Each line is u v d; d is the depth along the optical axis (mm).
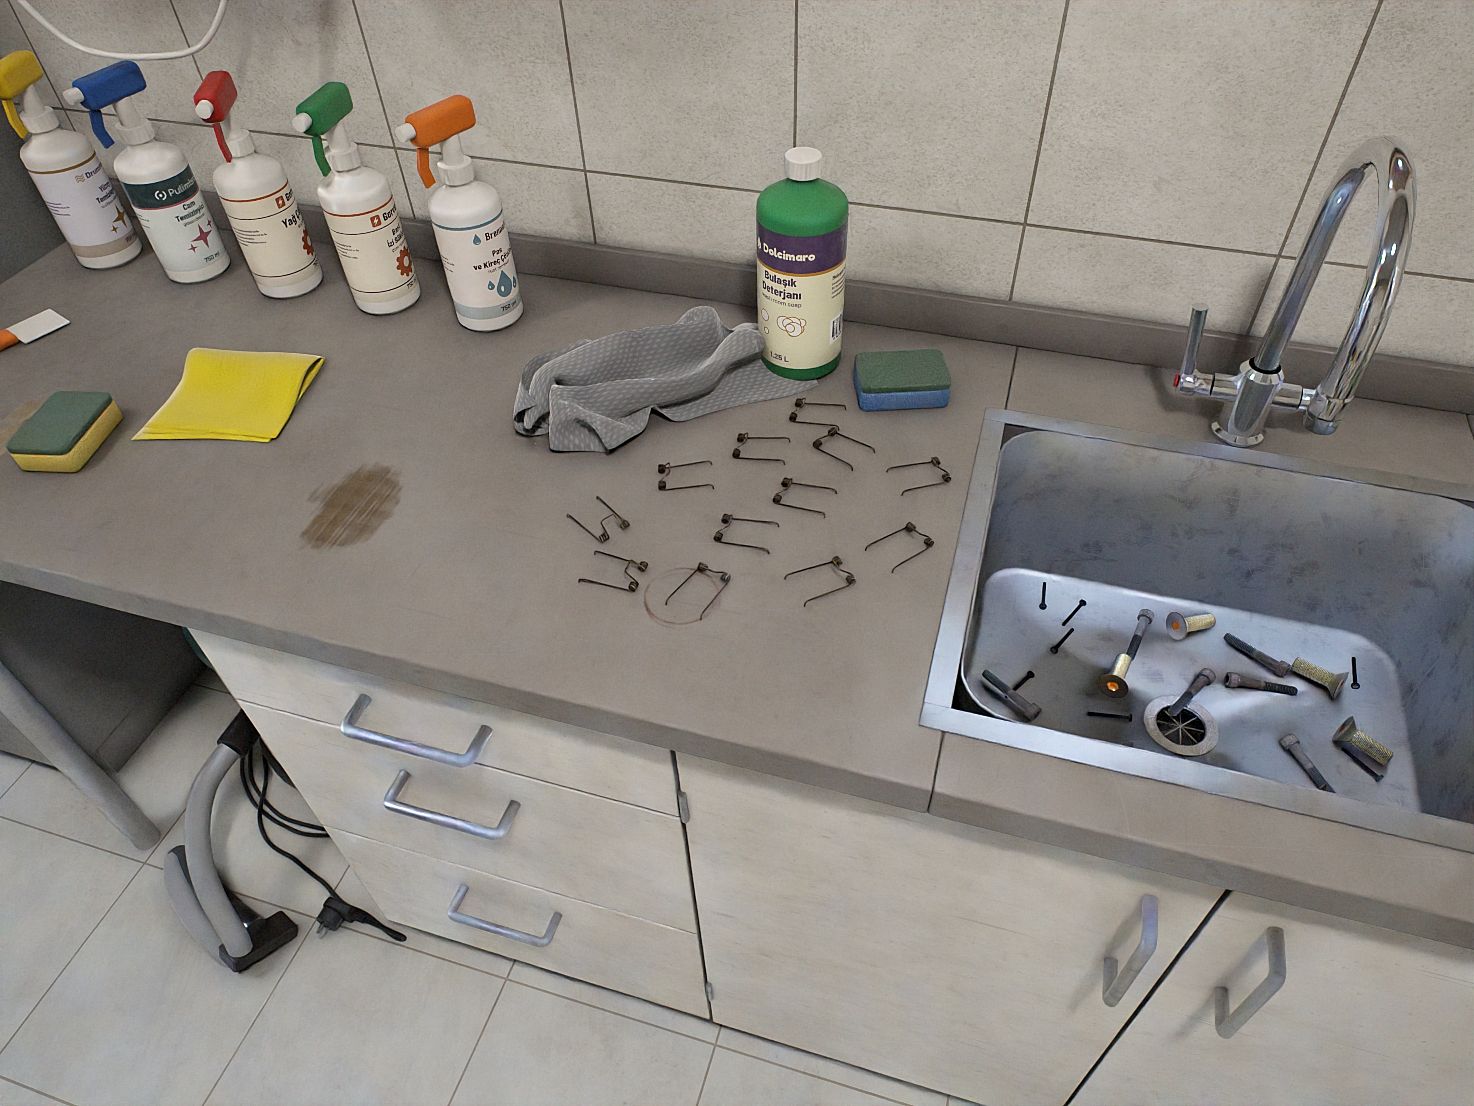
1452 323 970
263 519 939
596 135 1095
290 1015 1435
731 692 789
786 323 1020
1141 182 962
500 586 873
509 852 1103
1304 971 793
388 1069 1382
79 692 1608
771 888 971
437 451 1004
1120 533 1065
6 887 1579
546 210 1183
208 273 1237
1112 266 1030
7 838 1640
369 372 1101
